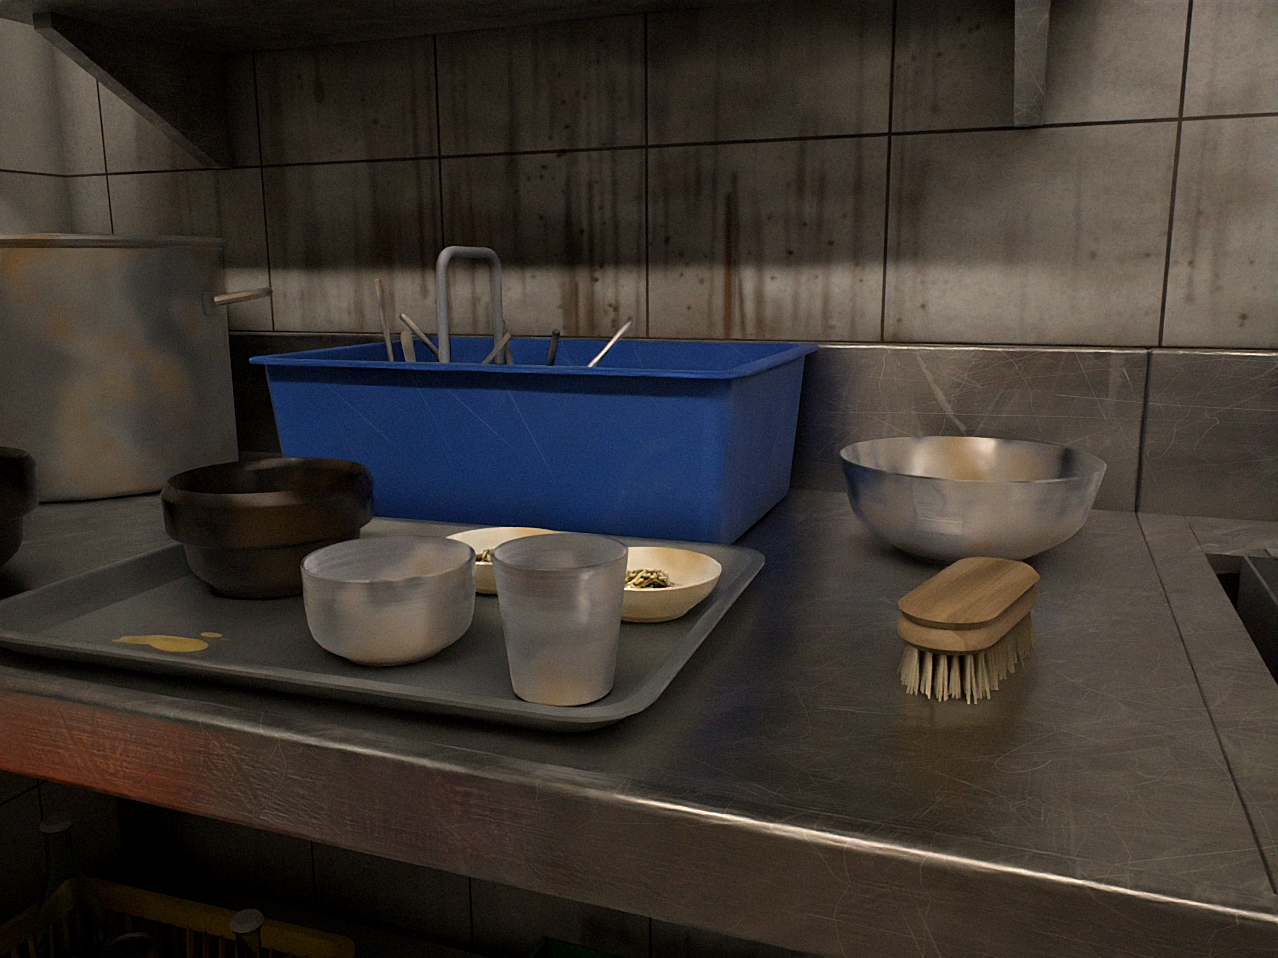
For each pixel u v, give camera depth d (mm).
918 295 1023
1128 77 925
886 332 1040
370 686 519
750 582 760
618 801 433
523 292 1176
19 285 991
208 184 1304
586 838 442
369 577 655
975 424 1005
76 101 1355
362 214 1232
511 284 1179
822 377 1050
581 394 812
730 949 1236
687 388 779
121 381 1039
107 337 1026
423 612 575
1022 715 532
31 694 552
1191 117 913
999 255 990
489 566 697
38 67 1335
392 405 878
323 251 1261
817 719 529
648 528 822
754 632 656
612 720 506
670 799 429
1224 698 551
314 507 695
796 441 1072
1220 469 936
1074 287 972
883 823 410
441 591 580
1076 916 372
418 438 878
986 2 955
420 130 1185
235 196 1293
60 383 1015
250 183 1281
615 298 1137
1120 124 934
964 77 973
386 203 1218
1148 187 935
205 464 1125
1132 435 957
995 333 1004
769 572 784
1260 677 578
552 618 519
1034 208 972
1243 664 597
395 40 1175
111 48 1109
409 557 660
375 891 1420
